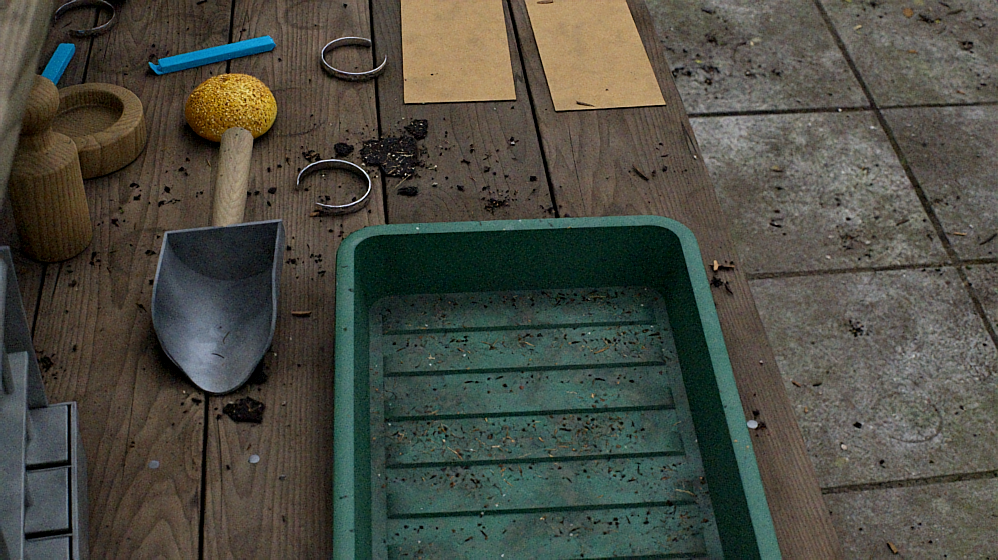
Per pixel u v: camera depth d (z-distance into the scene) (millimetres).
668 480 903
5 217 1102
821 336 2288
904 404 2175
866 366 2237
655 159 1165
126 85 1242
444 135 1188
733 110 2764
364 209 1113
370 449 922
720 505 876
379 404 954
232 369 973
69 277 1049
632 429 939
